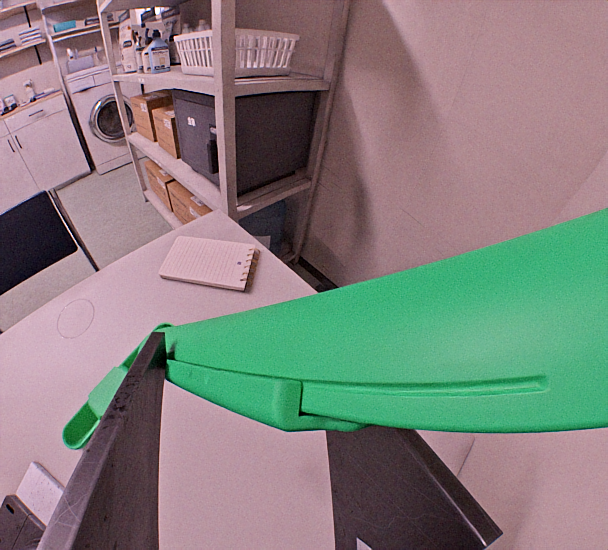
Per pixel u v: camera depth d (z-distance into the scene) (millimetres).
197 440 228
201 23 667
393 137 600
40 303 1086
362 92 584
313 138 790
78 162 1805
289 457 221
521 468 120
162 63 679
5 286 462
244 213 780
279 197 849
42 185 1668
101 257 1320
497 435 185
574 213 257
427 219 654
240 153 656
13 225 414
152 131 1088
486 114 365
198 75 570
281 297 351
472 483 162
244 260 374
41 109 1267
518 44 215
